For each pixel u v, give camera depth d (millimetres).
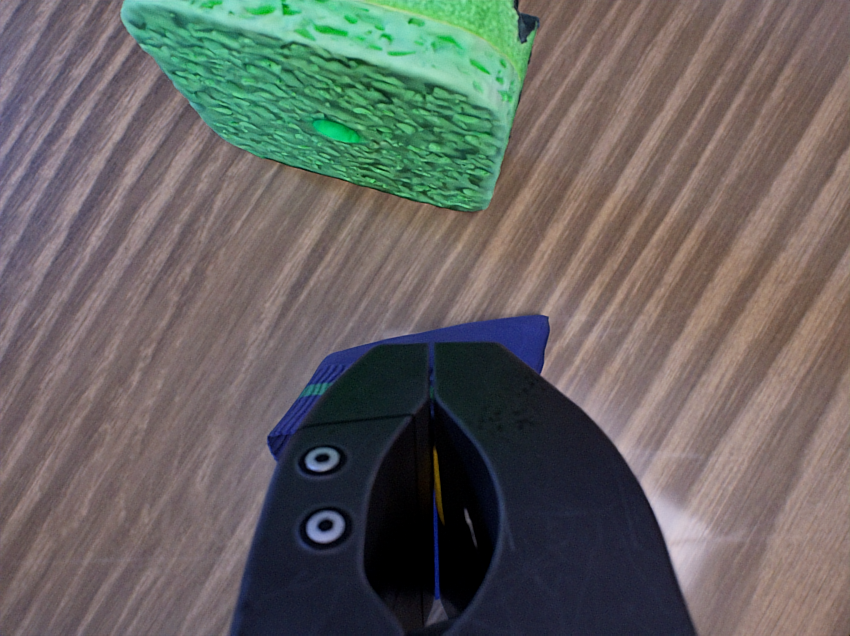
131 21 173
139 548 249
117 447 253
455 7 156
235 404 253
